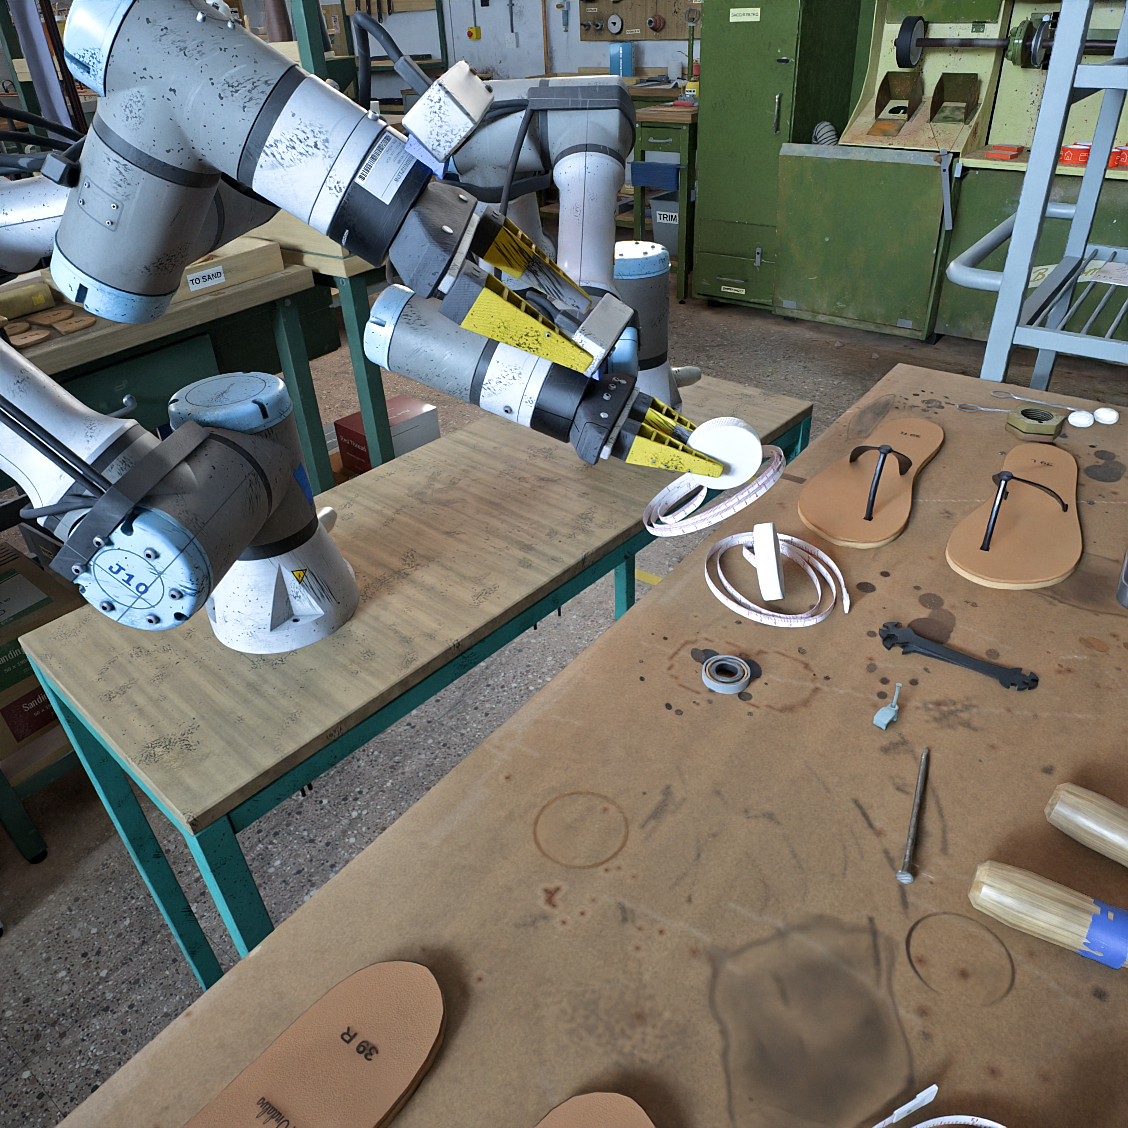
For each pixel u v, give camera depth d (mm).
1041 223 874
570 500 891
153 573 521
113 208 406
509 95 714
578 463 960
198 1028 377
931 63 3266
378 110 3808
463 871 443
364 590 771
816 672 559
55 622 750
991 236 1056
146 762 603
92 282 430
